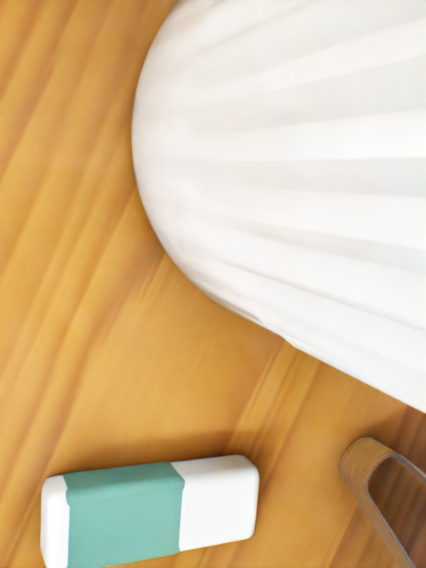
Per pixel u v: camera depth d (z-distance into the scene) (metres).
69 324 0.150
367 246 0.068
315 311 0.092
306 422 0.184
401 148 0.058
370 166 0.063
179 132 0.113
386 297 0.070
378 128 0.063
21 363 0.147
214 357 0.168
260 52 0.085
